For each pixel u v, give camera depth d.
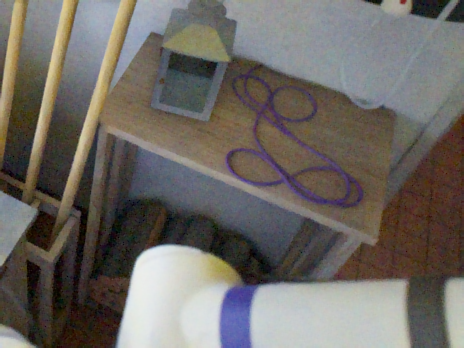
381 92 1.118
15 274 1.136
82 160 1.142
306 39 1.132
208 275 0.463
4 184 1.358
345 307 0.365
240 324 0.403
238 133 1.075
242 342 0.396
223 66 0.990
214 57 0.981
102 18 1.390
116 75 1.491
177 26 1.022
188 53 0.996
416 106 1.097
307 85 1.168
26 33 1.577
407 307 0.340
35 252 1.221
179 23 1.025
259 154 1.031
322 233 1.182
